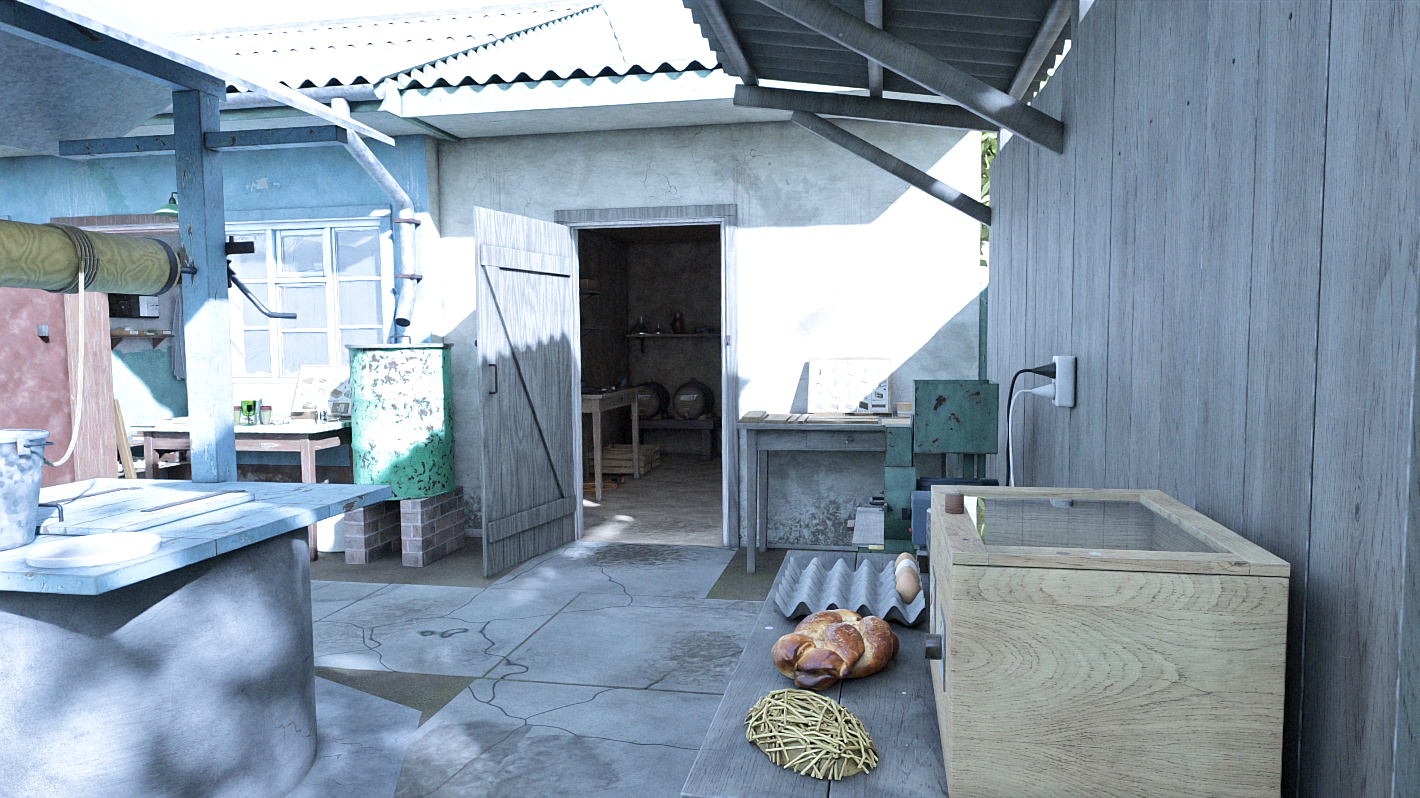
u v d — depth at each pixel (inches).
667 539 213.92
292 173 213.93
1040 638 34.18
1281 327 37.31
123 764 80.83
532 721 112.98
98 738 79.63
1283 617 32.51
